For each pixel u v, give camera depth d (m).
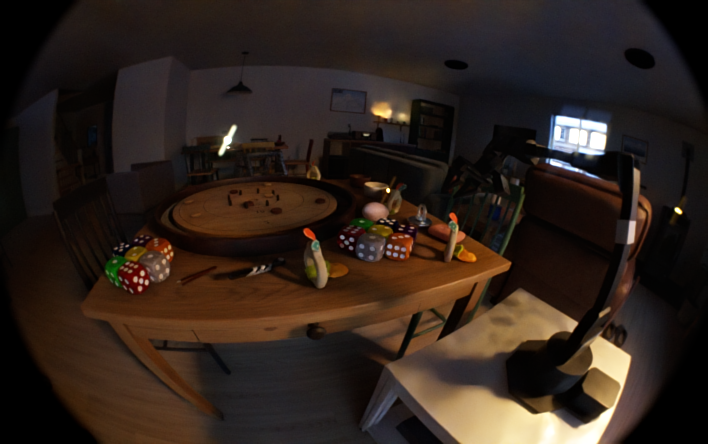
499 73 2.771
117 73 1.777
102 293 0.217
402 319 1.193
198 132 3.618
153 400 0.388
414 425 0.410
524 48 1.633
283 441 0.435
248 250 0.443
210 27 1.573
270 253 0.467
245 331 0.330
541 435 0.119
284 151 4.414
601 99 1.879
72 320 0.454
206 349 0.615
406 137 5.215
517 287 1.063
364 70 4.059
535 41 1.370
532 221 0.962
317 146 4.611
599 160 0.207
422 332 0.866
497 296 1.239
